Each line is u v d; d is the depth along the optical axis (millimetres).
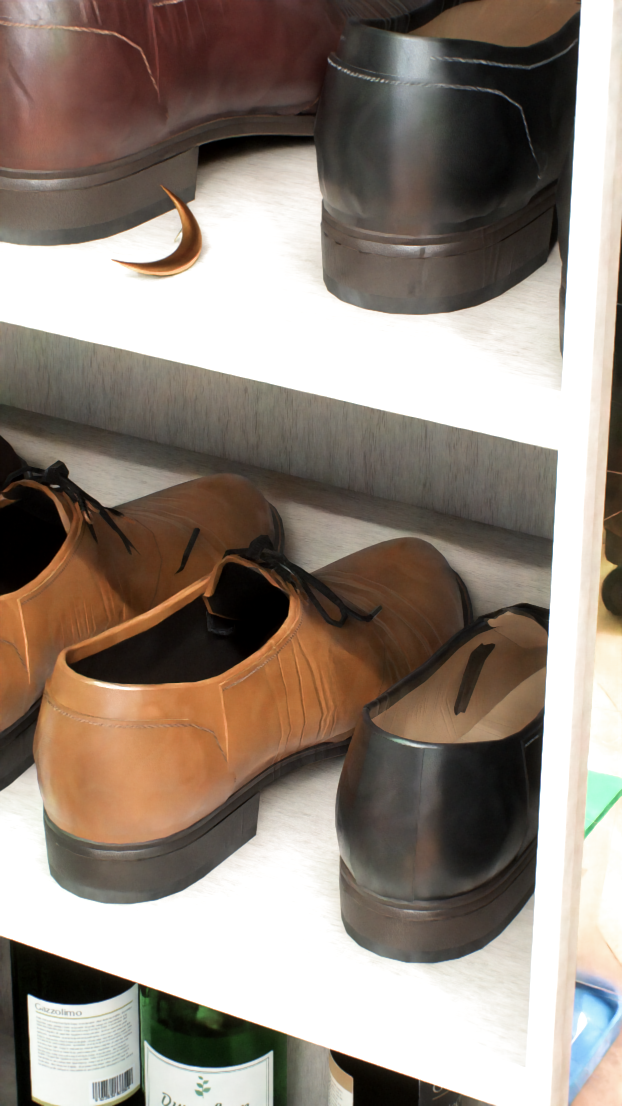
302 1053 1720
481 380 973
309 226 1097
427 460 1502
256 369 1018
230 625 1298
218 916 1177
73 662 1192
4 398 1628
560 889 979
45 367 1604
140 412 1584
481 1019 1116
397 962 1149
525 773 1145
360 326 1010
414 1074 1117
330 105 1004
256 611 1307
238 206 1116
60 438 1589
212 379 1550
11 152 1059
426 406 989
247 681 1191
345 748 1270
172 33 1077
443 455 1496
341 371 1000
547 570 1452
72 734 1155
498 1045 1101
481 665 1257
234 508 1423
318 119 1014
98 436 1591
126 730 1149
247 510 1428
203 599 1259
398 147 989
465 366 979
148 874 1179
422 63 983
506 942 1162
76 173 1065
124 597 1323
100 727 1149
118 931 1167
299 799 1258
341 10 1178
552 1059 1013
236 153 1171
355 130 995
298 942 1161
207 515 1407
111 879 1178
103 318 1043
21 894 1190
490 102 993
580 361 891
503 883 1155
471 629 1216
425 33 1074
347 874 1153
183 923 1172
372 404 999
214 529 1400
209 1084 1647
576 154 863
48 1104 1718
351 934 1163
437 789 1115
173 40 1077
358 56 993
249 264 1062
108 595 1310
